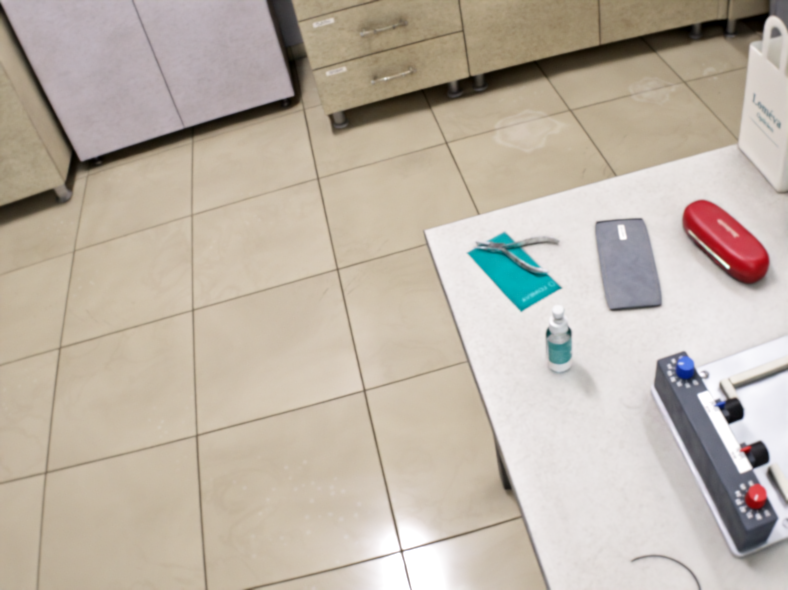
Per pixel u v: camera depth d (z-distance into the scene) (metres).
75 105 2.678
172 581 1.620
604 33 2.681
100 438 1.947
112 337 2.213
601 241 1.107
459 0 2.478
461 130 2.642
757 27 2.843
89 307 2.326
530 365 0.983
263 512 1.721
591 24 2.644
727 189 1.150
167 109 2.788
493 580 1.517
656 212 1.141
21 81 2.465
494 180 2.423
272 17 2.737
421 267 2.204
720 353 0.940
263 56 2.739
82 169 2.917
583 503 0.833
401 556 1.591
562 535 0.810
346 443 1.823
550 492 0.850
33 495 1.841
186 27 2.588
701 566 0.751
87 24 2.483
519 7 2.541
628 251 1.084
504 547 1.567
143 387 2.053
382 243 2.303
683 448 0.846
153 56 2.630
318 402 1.925
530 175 2.411
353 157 2.636
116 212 2.661
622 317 1.011
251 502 1.744
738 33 2.828
